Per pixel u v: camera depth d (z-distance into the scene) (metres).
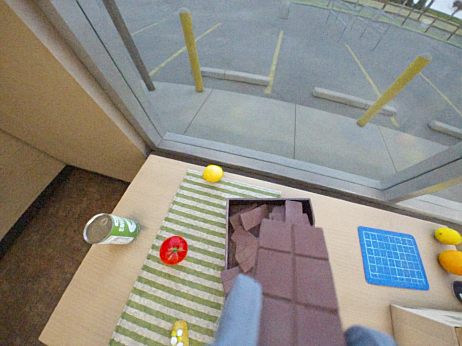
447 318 0.240
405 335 0.267
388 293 0.336
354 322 0.307
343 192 0.568
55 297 0.893
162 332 0.287
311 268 0.072
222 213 0.430
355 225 0.428
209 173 0.424
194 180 0.481
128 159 0.733
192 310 0.311
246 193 0.465
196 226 0.408
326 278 0.068
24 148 1.015
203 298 0.324
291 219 0.339
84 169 1.334
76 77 0.310
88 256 0.354
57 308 0.292
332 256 0.383
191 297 0.324
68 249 1.057
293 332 0.054
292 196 0.471
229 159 0.607
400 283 0.345
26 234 1.085
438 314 0.264
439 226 0.432
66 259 1.021
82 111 0.428
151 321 0.295
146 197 0.447
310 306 0.060
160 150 0.648
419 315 0.256
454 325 0.202
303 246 0.083
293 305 0.061
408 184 0.460
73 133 0.608
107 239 0.292
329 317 0.055
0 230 0.954
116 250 0.367
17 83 0.363
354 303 0.327
